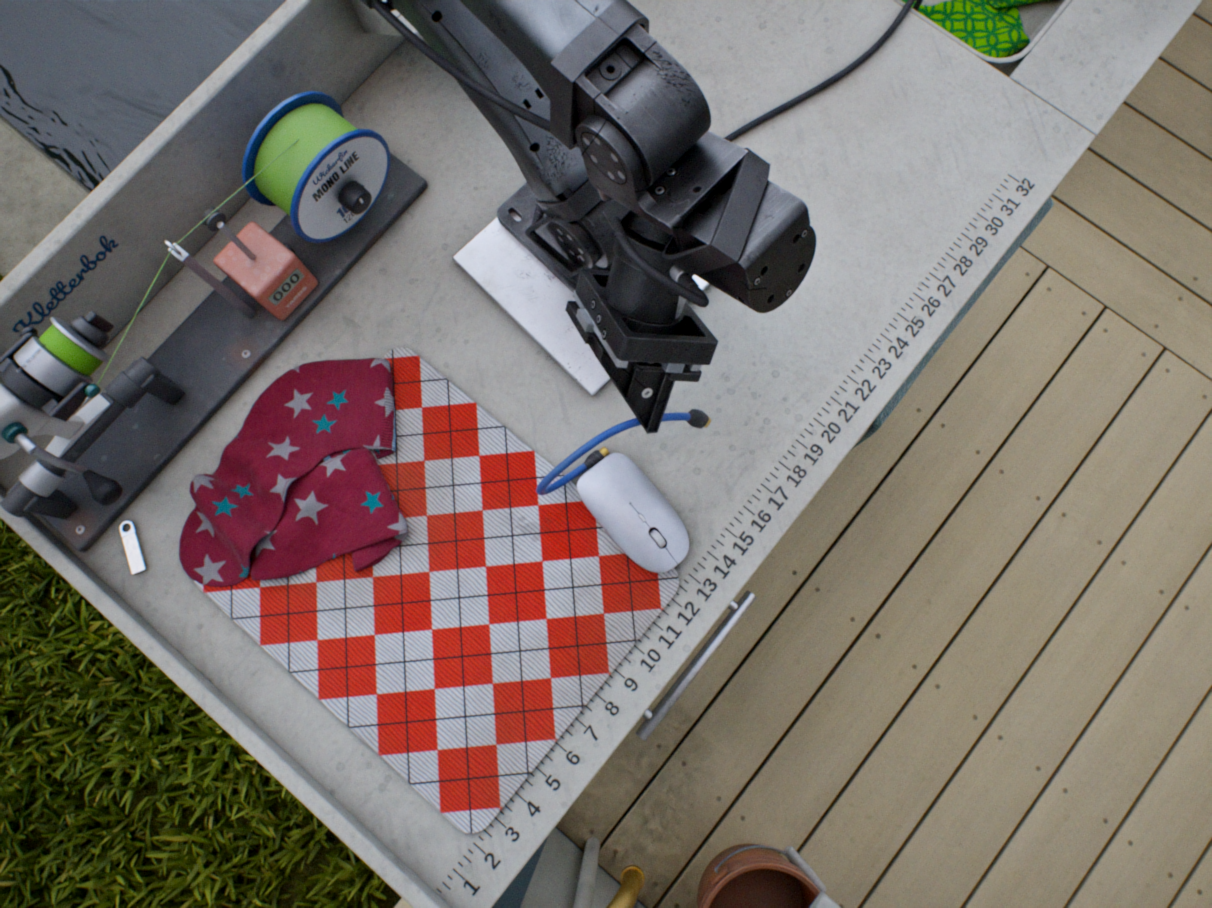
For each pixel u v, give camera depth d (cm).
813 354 80.6
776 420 79.4
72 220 70.6
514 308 81.1
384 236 83.9
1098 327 174.5
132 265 77.9
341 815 71.1
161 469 79.0
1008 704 159.7
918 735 158.8
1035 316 175.2
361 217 80.7
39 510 73.5
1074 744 158.8
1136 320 174.6
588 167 54.5
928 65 86.7
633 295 60.0
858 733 159.1
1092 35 87.1
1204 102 184.5
